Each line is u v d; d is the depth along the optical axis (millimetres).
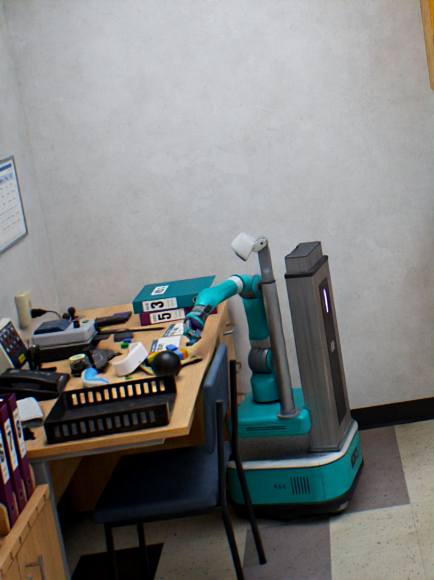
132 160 4196
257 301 3709
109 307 4215
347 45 4192
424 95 4243
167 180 4217
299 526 3628
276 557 3433
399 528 3519
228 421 3647
